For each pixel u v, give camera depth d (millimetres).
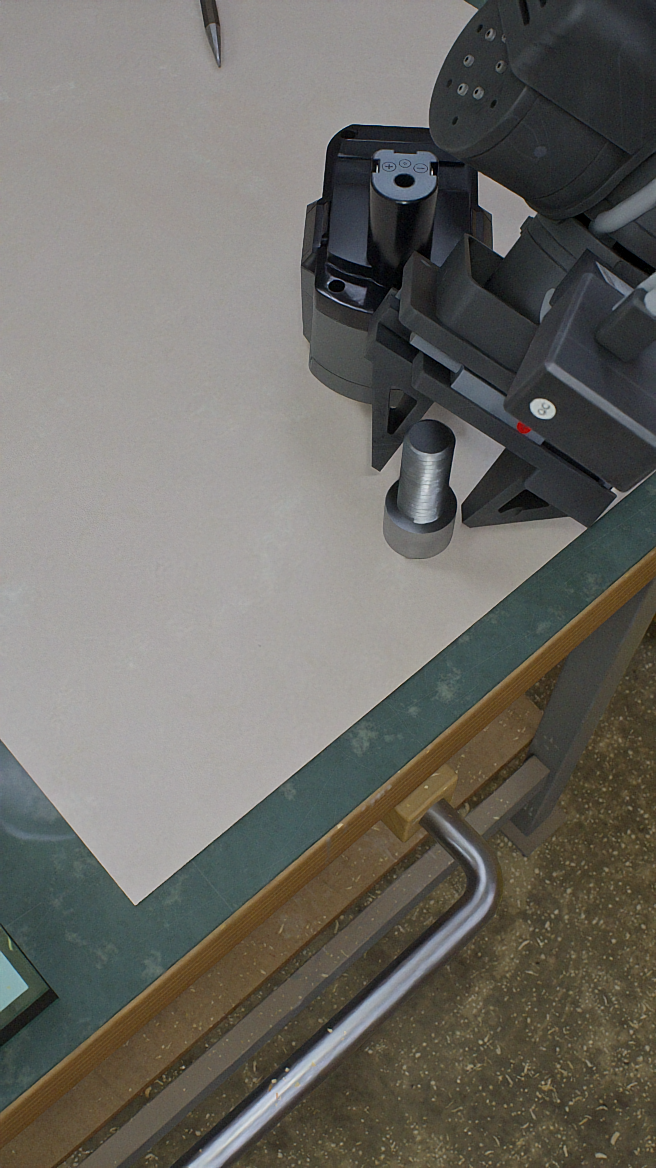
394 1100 1172
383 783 442
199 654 466
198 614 476
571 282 373
